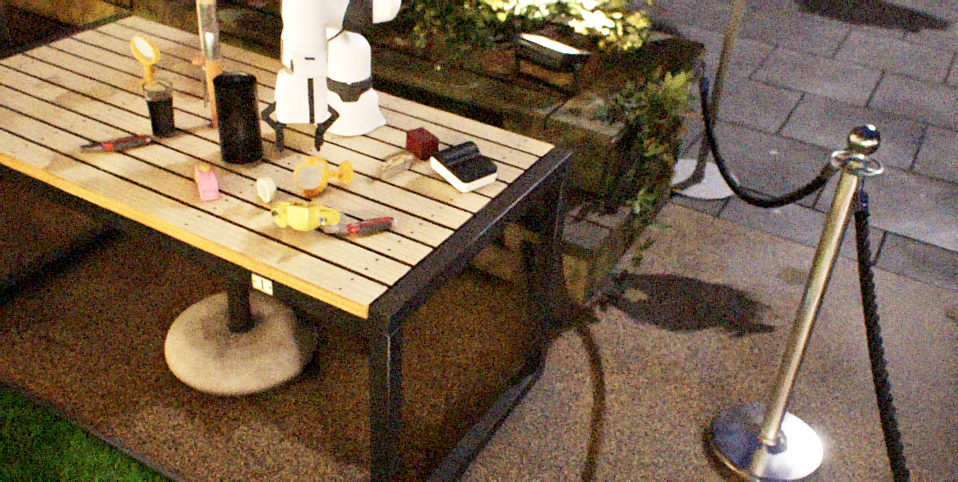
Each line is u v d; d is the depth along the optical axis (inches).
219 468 93.44
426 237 77.70
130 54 106.36
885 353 115.98
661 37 132.37
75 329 110.21
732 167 156.13
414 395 104.23
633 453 98.76
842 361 114.11
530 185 86.23
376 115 93.68
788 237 138.17
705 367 111.51
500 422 100.07
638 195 110.18
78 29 111.74
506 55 124.47
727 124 170.61
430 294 73.38
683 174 152.04
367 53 89.60
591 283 120.74
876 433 103.68
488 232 79.86
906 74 197.55
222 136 84.58
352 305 69.77
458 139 93.33
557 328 116.13
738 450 98.22
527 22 118.16
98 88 98.16
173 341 104.91
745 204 145.80
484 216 81.05
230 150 84.96
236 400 101.79
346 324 71.42
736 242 136.00
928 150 166.56
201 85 100.45
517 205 83.87
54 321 111.22
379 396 73.20
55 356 106.00
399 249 75.88
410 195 83.34
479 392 105.31
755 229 139.46
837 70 196.97
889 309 124.07
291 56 67.99
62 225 128.76
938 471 99.31
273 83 102.04
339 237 77.01
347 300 69.83
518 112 109.56
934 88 191.83
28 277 115.75
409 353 110.30
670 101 113.73
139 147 87.78
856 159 80.42
